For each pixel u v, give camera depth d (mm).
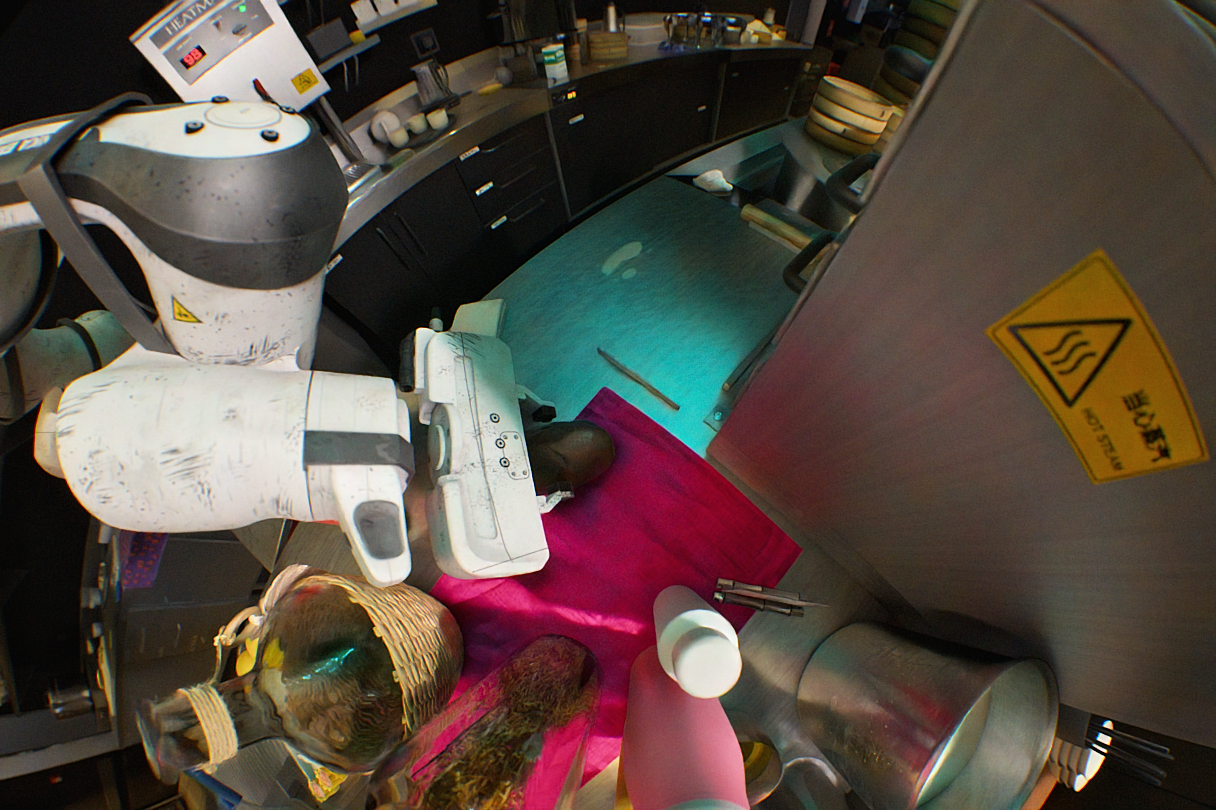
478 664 280
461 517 167
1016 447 68
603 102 865
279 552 360
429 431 205
